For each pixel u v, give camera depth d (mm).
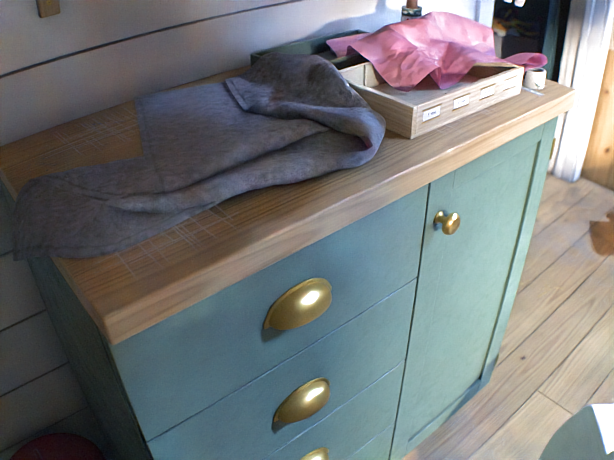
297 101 803
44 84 751
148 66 853
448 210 810
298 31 1019
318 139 693
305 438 839
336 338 761
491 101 812
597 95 2131
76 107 803
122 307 465
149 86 871
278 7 964
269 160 647
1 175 707
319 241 641
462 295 1002
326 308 666
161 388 575
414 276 829
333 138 699
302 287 653
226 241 541
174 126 756
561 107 874
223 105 812
